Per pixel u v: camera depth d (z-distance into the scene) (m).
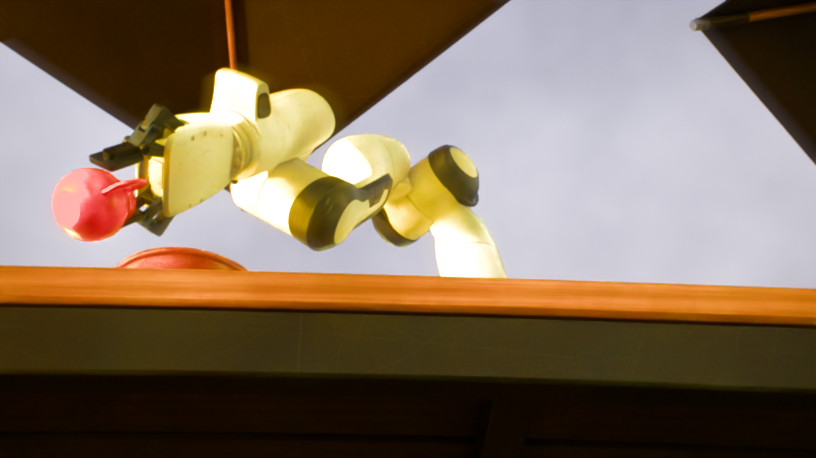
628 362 0.482
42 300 0.494
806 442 0.614
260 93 0.879
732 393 0.476
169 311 0.494
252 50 1.865
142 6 1.770
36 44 1.744
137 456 0.631
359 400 0.576
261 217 1.013
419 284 0.514
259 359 0.470
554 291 0.515
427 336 0.488
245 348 0.476
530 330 0.496
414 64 1.766
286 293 0.503
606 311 0.506
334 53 1.807
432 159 1.309
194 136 0.822
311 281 0.512
